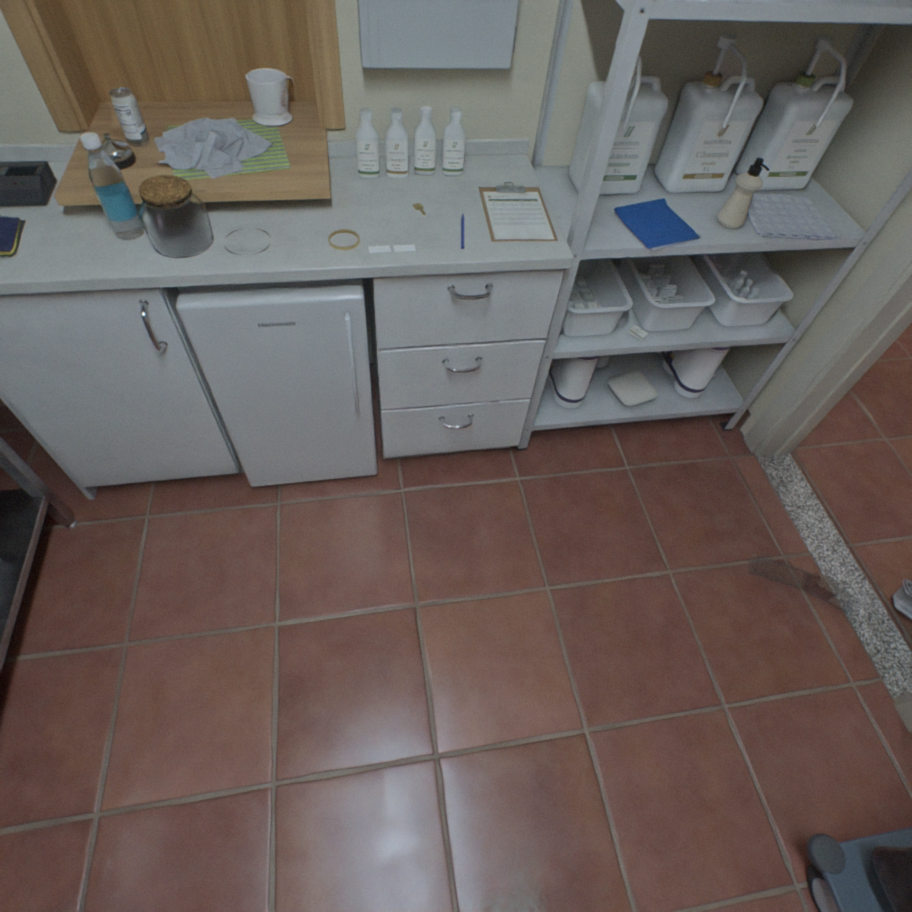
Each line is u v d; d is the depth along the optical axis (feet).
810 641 5.861
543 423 6.724
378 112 4.935
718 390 7.234
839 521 6.748
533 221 4.723
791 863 4.735
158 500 6.309
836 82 4.973
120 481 5.981
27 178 4.337
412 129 5.095
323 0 4.210
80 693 5.124
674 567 6.250
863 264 5.458
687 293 6.147
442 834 4.690
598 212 5.133
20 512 5.400
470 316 4.920
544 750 5.104
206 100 5.104
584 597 5.977
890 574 6.378
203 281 4.131
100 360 4.660
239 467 6.493
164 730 4.996
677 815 4.880
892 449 7.471
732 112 4.848
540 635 5.711
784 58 5.117
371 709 5.207
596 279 6.289
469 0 4.185
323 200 4.722
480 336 5.130
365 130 4.647
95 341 4.501
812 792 5.051
